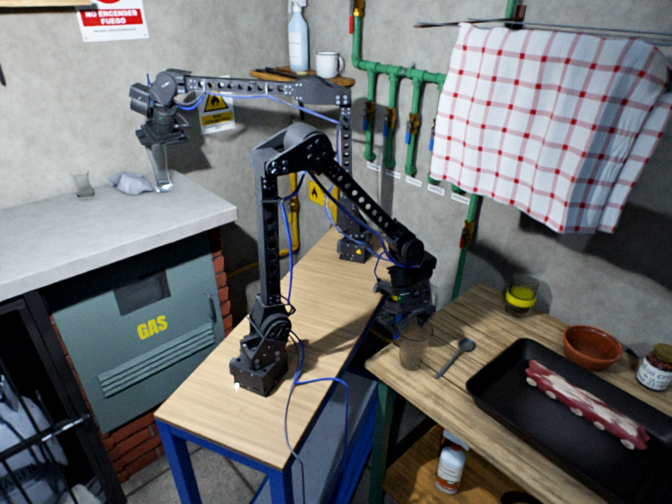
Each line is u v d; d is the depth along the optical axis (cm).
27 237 125.2
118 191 152.6
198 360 175.3
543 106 80.9
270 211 84.0
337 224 142.5
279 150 84.5
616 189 79.4
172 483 175.5
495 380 115.7
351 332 119.3
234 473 179.3
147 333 154.2
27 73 131.1
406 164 155.9
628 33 101.3
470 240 153.6
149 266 144.4
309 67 181.6
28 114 135.2
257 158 78.7
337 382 109.5
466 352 124.9
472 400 110.7
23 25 126.2
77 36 135.6
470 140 92.5
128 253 125.4
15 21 124.8
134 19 143.8
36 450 144.8
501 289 151.5
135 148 160.3
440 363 121.2
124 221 134.2
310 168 81.2
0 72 125.6
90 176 153.9
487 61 84.2
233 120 181.9
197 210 141.2
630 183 77.8
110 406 156.0
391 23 145.8
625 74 70.2
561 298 136.5
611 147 76.1
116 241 124.1
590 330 126.5
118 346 148.5
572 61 74.2
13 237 125.1
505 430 103.5
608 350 123.1
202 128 174.3
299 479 151.0
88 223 132.8
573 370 114.3
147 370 160.1
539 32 77.2
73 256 117.2
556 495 90.6
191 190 154.3
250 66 177.7
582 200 80.8
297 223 229.7
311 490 147.8
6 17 123.2
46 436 131.1
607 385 109.0
